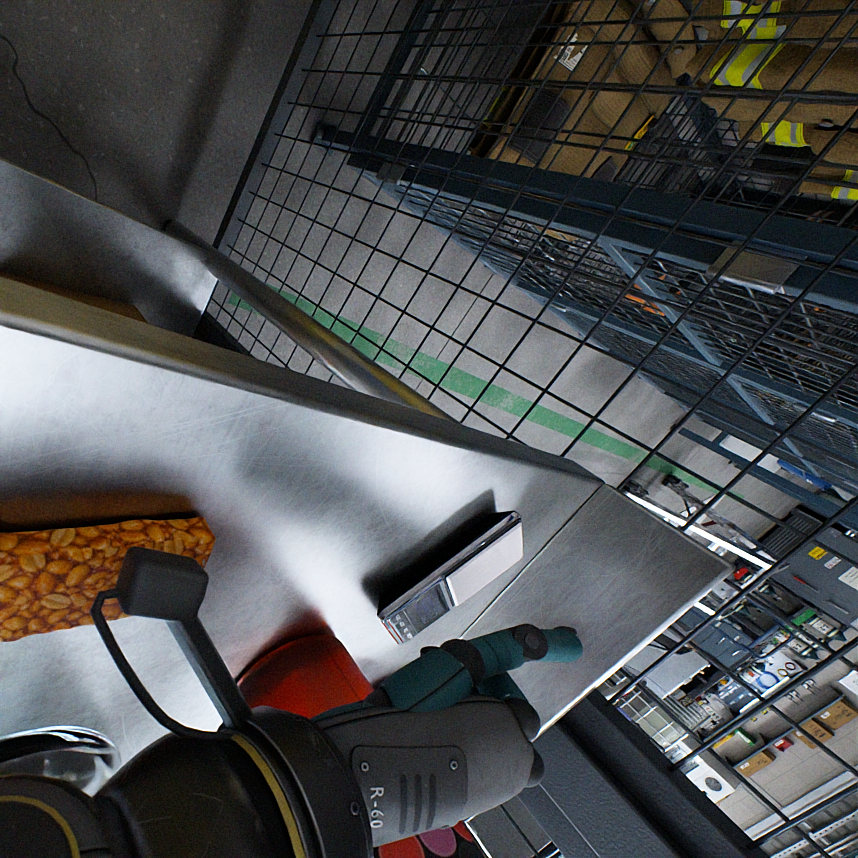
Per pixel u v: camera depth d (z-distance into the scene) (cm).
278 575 25.4
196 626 15.9
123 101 84.5
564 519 38.9
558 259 130.7
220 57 86.8
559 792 38.7
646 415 260.8
